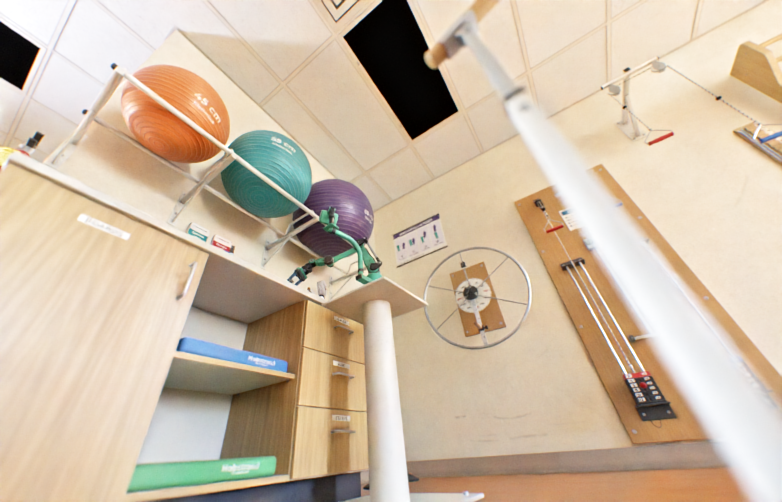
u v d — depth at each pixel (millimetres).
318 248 2105
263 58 2322
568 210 2351
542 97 2734
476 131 2983
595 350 1843
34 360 640
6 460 563
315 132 2876
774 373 1408
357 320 1612
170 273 949
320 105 2660
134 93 1221
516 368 2069
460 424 2112
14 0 1949
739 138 1931
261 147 1590
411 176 3414
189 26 2124
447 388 2281
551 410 1849
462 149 3152
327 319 1510
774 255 1598
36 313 669
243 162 1468
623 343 1781
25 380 619
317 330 1417
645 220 2010
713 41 2319
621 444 1606
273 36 2207
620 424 1643
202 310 1475
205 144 1396
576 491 1044
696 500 770
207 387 1274
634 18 2263
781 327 1471
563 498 936
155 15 2060
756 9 2241
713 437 1425
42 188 763
